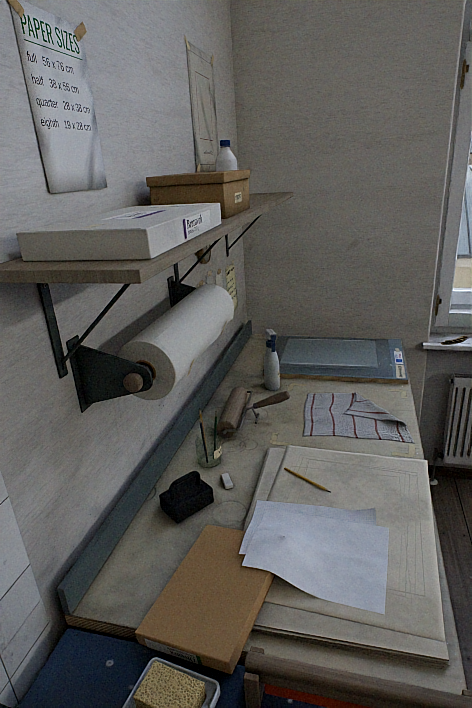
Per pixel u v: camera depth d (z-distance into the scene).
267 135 2.000
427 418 2.483
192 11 1.471
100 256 0.694
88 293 0.978
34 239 0.709
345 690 0.665
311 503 1.111
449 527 2.233
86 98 0.937
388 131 1.882
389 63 1.792
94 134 0.969
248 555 0.922
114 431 1.109
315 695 0.698
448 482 2.535
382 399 1.598
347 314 2.224
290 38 1.839
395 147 1.899
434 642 0.780
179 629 0.806
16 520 0.798
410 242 2.027
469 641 1.711
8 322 0.759
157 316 1.316
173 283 1.386
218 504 1.155
